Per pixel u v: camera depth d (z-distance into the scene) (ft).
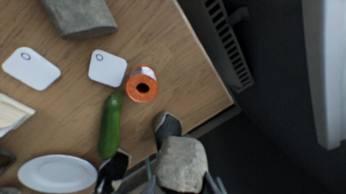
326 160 1.600
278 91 1.485
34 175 1.263
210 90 1.094
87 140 1.188
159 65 0.920
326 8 0.567
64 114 1.016
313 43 0.683
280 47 1.037
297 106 1.358
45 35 0.742
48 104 0.956
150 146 1.354
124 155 1.317
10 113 0.862
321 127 1.072
